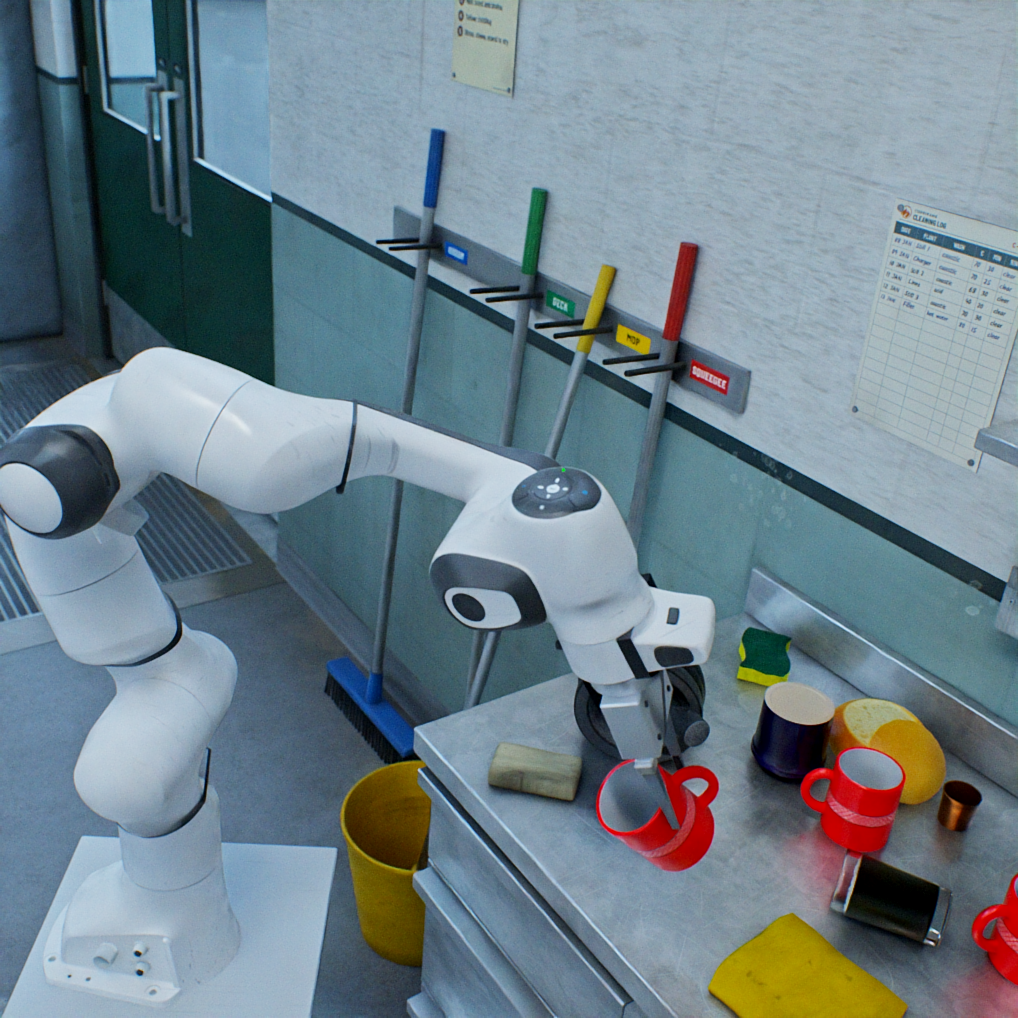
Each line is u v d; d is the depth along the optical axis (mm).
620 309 1964
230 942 1378
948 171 1399
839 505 1650
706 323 1799
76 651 1149
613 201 1922
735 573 1861
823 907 1286
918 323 1475
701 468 1877
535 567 926
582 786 1436
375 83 2489
